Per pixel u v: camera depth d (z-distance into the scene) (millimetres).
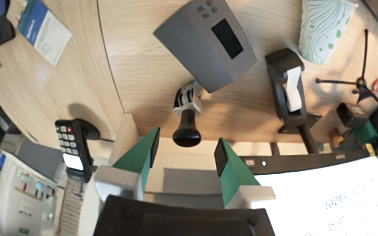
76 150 286
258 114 334
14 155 326
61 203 2759
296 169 193
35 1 68
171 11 158
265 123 363
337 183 181
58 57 174
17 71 155
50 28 125
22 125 332
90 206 1677
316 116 331
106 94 267
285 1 138
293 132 390
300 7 140
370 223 121
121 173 68
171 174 313
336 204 156
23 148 408
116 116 325
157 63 223
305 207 155
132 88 261
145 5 146
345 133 431
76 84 235
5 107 228
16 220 782
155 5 149
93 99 274
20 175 1257
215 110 320
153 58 215
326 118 352
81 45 173
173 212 58
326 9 92
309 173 190
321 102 298
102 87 251
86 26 150
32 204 1464
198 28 138
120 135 280
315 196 166
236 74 190
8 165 1102
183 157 344
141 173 78
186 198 315
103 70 221
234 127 373
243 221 51
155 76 244
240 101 299
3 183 832
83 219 1509
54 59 174
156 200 301
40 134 389
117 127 361
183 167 328
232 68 182
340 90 261
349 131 421
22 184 1322
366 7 89
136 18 159
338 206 154
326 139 461
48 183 1933
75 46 171
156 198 304
